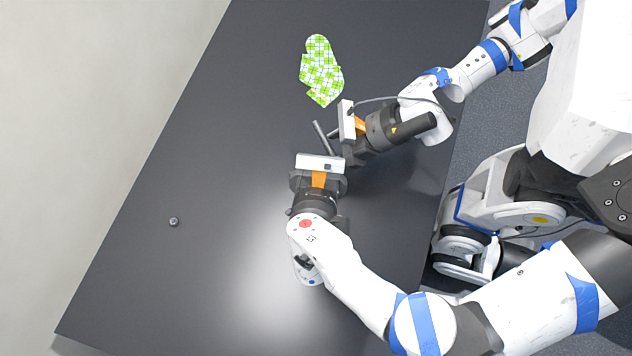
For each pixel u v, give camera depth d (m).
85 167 1.100
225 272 1.004
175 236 1.036
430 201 1.066
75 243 1.157
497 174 0.969
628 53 0.478
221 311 0.971
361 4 1.298
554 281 0.448
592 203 0.454
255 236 1.035
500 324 0.467
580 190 0.479
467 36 1.252
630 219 0.410
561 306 0.440
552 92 0.597
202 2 1.402
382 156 1.112
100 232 1.251
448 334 0.477
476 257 1.550
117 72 1.106
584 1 0.565
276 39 1.252
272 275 1.000
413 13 1.285
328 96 1.177
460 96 0.833
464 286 1.574
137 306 0.976
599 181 0.464
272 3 1.302
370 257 1.015
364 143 0.890
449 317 0.483
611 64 0.487
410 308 0.502
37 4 0.826
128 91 1.173
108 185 1.217
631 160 0.453
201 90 1.189
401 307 0.519
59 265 1.122
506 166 0.986
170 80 1.360
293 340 0.948
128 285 0.994
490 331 0.466
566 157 0.547
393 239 1.030
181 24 1.323
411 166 1.101
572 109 0.506
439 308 0.491
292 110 1.164
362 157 0.921
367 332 0.953
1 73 0.799
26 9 0.808
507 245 1.456
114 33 1.052
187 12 1.334
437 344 0.480
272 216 1.053
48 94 0.916
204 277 1.000
